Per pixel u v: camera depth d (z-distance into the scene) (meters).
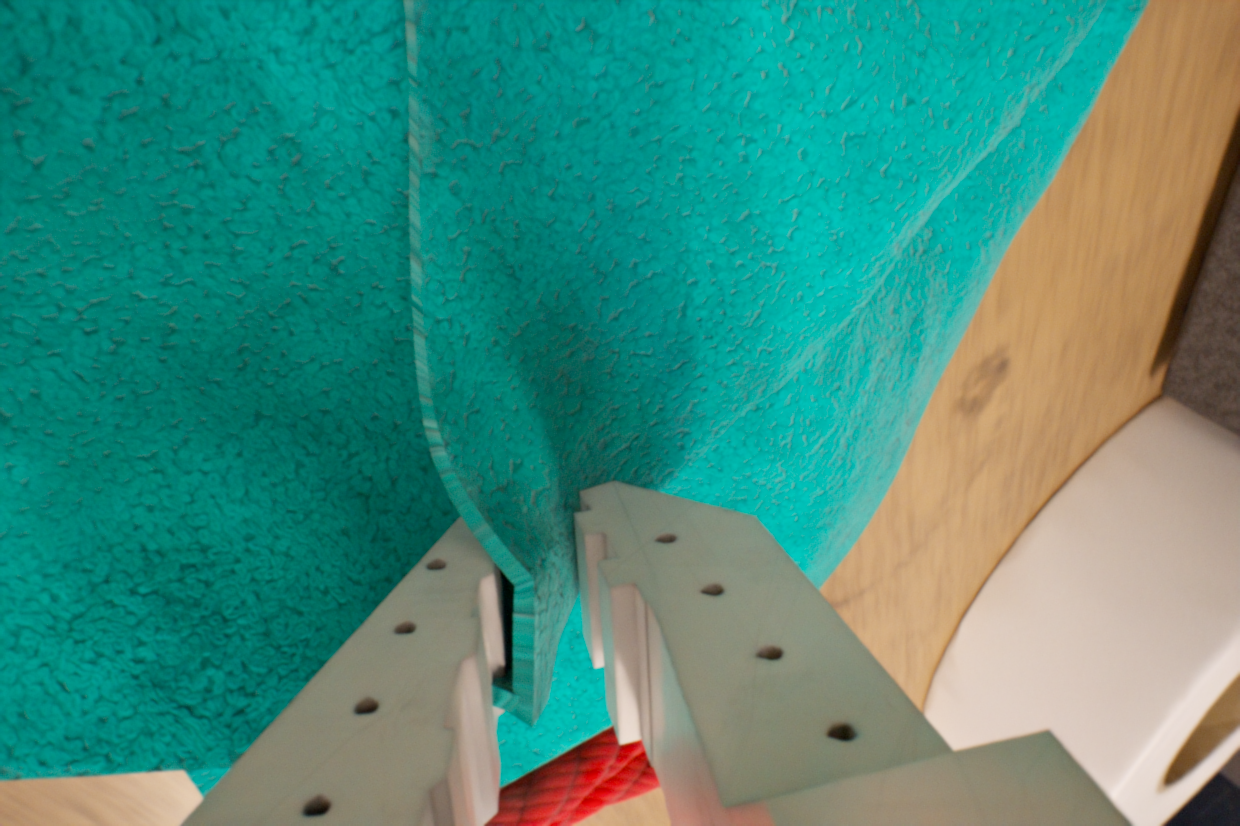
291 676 0.104
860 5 0.096
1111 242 0.212
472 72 0.079
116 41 0.070
